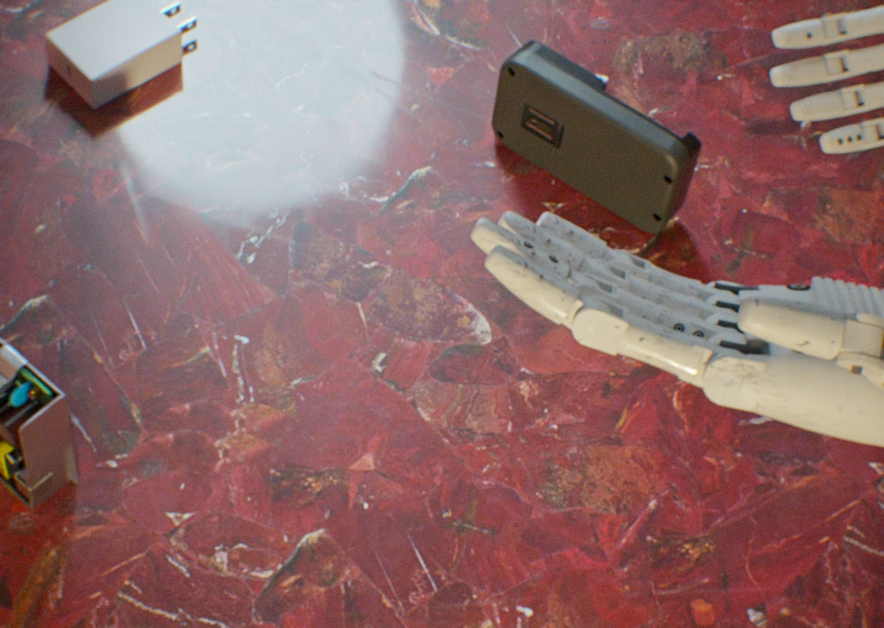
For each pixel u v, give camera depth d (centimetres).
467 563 86.6
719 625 85.8
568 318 54.5
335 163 100.6
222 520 86.8
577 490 89.6
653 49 108.1
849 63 93.6
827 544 89.0
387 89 104.2
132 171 99.0
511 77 97.6
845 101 93.5
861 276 99.3
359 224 98.2
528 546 87.5
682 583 87.0
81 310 93.2
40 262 94.8
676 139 94.5
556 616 85.4
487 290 96.3
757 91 106.9
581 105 95.6
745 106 106.0
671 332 54.6
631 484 90.1
